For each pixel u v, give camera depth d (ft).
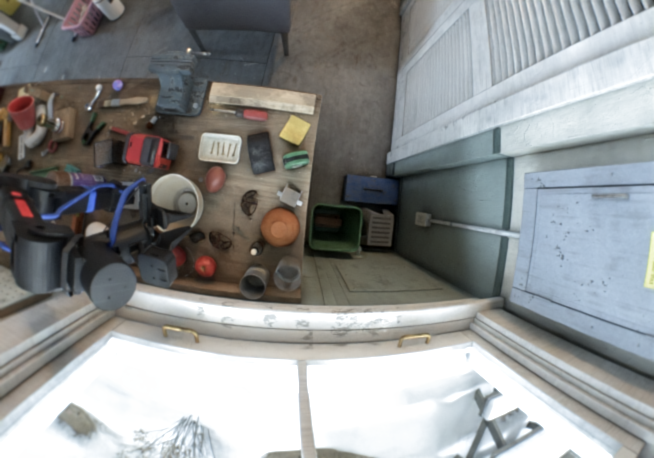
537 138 1.887
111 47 3.726
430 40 4.134
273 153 2.300
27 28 2.358
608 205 1.164
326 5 5.372
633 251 0.957
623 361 0.966
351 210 4.587
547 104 1.711
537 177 1.798
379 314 1.830
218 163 2.144
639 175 0.971
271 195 2.292
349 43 5.541
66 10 2.972
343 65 5.496
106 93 1.723
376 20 5.754
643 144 1.097
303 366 1.381
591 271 1.216
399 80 5.648
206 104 2.099
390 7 5.881
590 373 0.949
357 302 2.355
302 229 2.372
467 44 3.061
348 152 5.515
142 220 0.882
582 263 1.295
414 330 1.917
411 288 2.887
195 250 2.061
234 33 4.739
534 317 1.860
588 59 1.336
